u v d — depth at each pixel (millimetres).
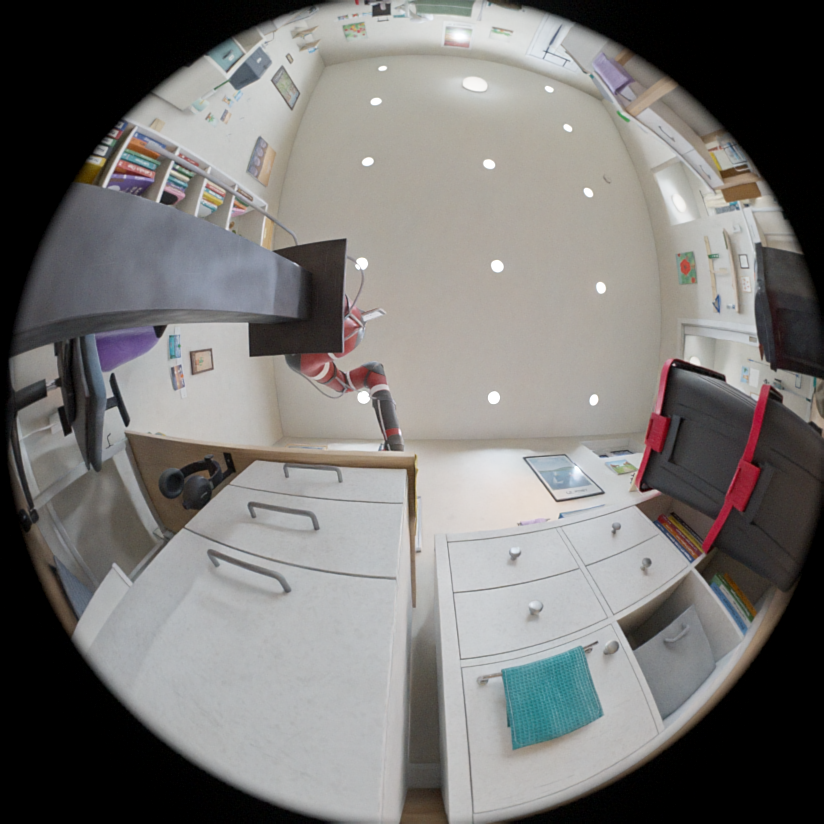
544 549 525
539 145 1348
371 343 2076
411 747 197
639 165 1076
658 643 160
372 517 370
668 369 473
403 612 315
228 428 1476
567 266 1821
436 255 1846
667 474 484
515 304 1962
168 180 298
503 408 2245
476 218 1724
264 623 162
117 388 414
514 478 1639
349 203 1670
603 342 2029
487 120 1269
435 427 2300
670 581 272
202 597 158
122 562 350
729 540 173
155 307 104
